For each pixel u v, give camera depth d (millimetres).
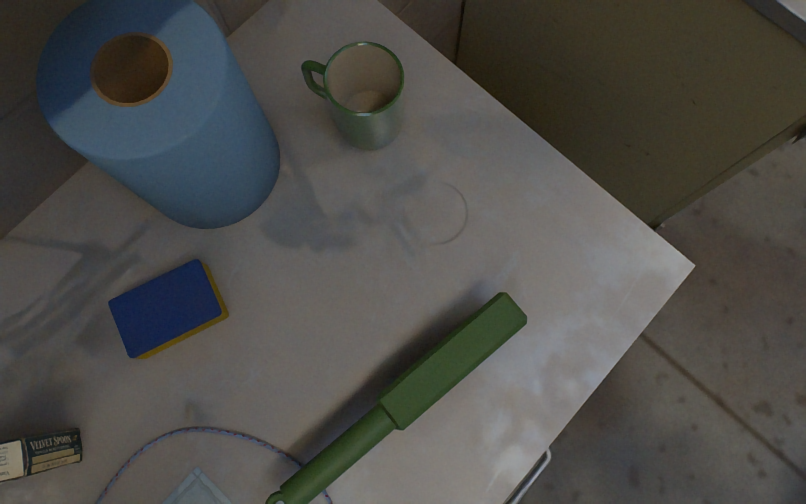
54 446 538
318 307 620
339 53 586
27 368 602
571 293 627
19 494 573
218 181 536
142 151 447
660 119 1054
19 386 598
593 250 639
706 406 1473
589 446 1447
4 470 495
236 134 510
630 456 1443
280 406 596
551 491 1422
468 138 668
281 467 582
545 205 650
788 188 1614
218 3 675
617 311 623
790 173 1625
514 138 669
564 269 633
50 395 596
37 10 508
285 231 640
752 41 796
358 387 601
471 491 579
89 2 477
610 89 1093
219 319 602
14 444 499
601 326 619
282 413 594
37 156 622
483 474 582
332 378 603
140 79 522
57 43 468
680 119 1016
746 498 1423
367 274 629
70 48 467
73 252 632
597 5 955
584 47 1057
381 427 527
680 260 637
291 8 706
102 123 452
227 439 588
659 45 923
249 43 694
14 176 616
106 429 589
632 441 1451
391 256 634
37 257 630
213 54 467
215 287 611
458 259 634
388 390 538
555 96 1243
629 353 1503
